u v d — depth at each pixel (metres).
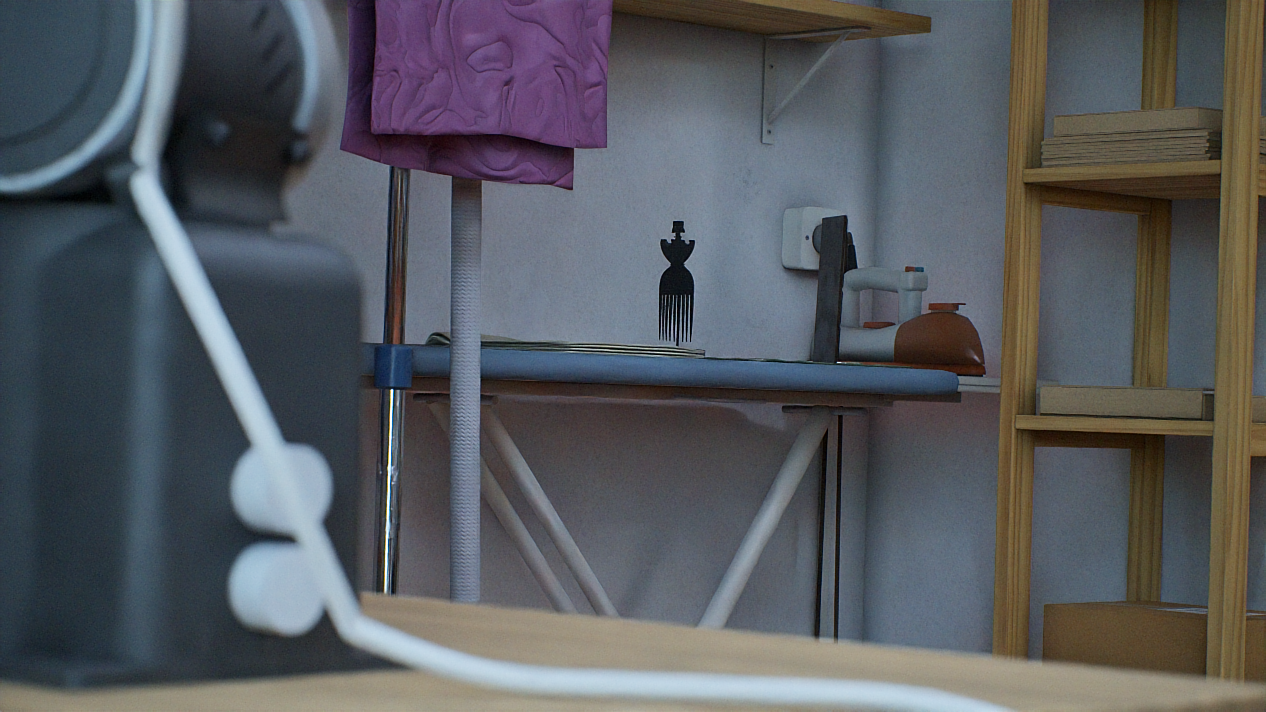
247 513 0.553
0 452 0.563
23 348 0.562
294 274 0.565
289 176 0.626
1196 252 3.509
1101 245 3.617
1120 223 3.597
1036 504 3.680
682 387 3.254
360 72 2.587
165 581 0.541
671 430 3.657
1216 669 3.080
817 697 0.536
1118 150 3.212
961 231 3.790
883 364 3.603
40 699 0.513
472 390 2.794
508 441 3.112
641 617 3.626
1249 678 3.164
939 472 3.803
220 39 0.577
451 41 2.626
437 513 3.406
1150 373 3.467
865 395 3.454
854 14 3.584
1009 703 0.561
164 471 0.541
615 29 3.586
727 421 3.722
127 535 0.541
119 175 0.552
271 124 0.594
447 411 3.147
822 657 0.650
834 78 3.849
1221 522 3.082
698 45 3.682
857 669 0.623
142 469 0.541
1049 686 0.599
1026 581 3.318
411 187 3.375
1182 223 3.526
